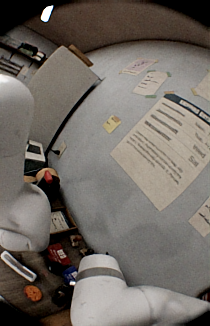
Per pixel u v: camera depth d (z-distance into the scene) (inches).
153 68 14.75
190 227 9.22
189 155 10.81
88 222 17.62
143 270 10.66
